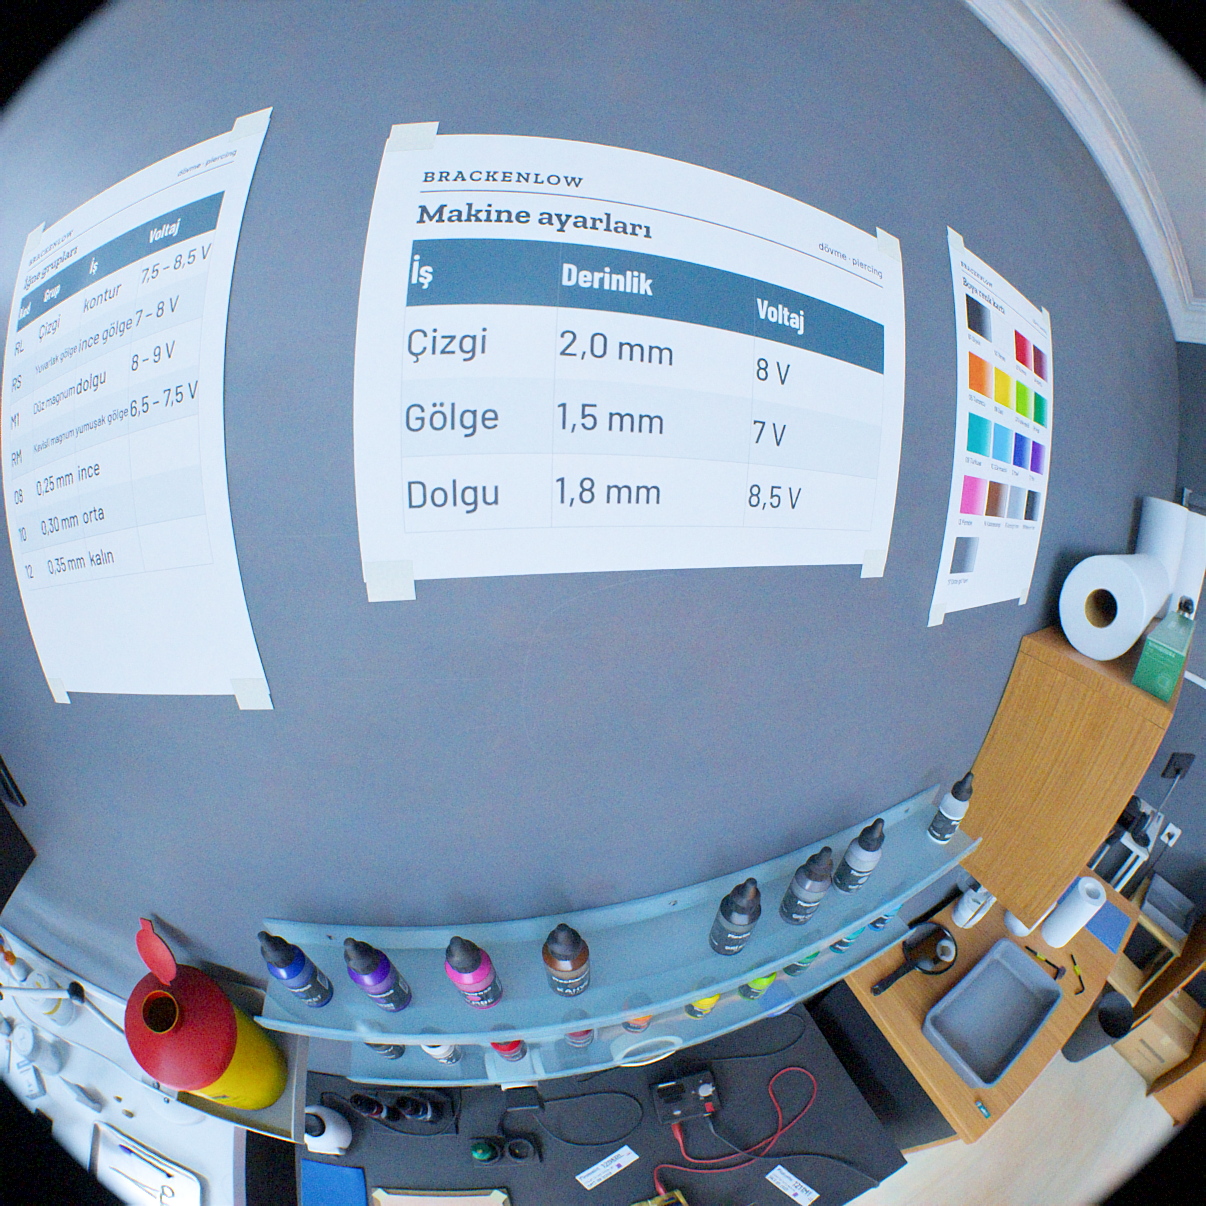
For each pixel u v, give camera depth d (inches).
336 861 8.43
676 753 9.88
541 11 3.55
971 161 6.74
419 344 5.91
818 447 8.36
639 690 9.02
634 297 6.53
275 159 3.72
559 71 4.45
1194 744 22.96
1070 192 8.06
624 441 7.32
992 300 8.51
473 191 5.17
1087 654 11.62
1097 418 12.50
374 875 8.85
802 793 11.96
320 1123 8.78
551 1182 9.65
